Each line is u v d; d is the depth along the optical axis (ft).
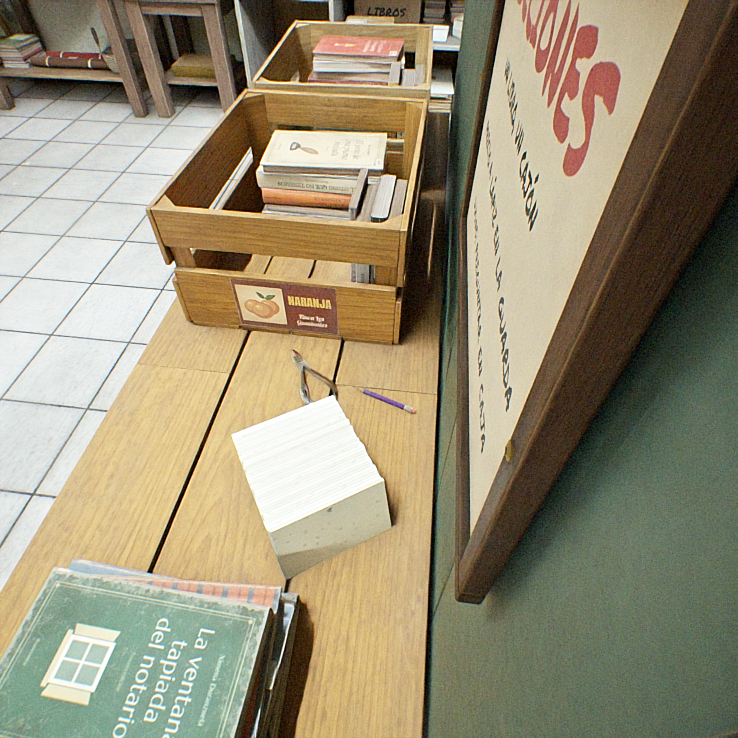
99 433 2.120
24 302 5.879
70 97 10.146
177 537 1.816
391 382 2.311
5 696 1.230
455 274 2.157
